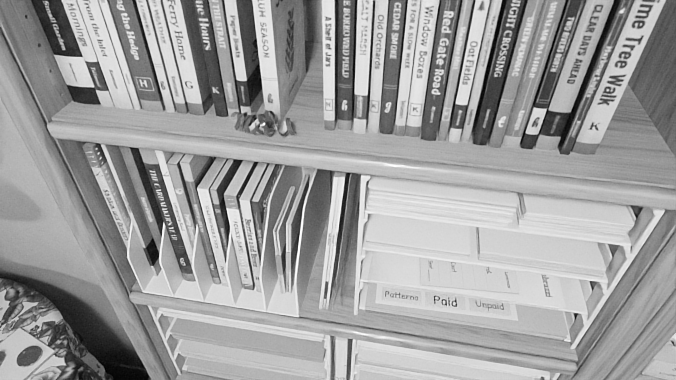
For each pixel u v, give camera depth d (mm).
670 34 530
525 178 465
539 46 430
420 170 480
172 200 649
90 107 566
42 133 539
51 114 548
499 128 487
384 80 481
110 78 538
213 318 815
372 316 725
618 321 570
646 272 527
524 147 501
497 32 437
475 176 472
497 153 496
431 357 770
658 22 560
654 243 511
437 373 799
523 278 675
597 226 552
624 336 576
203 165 645
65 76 552
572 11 404
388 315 720
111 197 650
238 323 812
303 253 695
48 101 541
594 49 425
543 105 466
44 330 1152
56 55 534
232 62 501
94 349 1668
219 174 648
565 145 487
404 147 503
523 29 419
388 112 504
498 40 431
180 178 619
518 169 476
